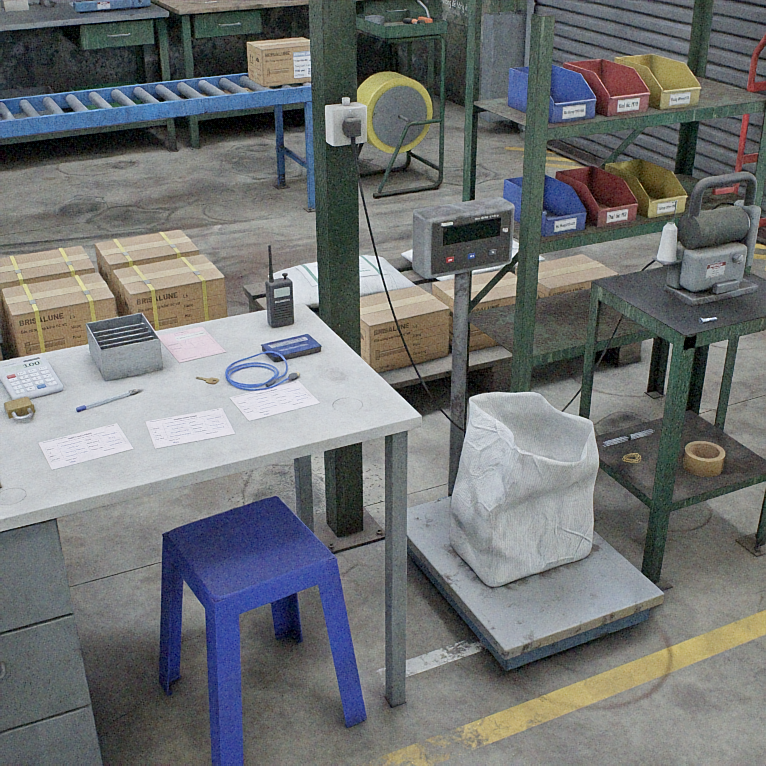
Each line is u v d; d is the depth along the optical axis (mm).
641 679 2436
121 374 2151
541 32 2480
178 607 2343
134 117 4806
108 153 6382
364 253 4861
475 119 2892
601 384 3721
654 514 2641
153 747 2262
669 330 2438
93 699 2388
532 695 2395
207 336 2325
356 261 2563
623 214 2871
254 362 2205
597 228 2846
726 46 4930
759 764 2208
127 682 2436
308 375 2161
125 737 2287
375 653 2521
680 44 5208
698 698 2381
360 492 2879
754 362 3868
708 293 2558
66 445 1920
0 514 1729
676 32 5214
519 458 2391
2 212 5421
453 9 7214
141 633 2586
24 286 3226
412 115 5565
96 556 2859
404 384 3449
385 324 3420
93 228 5189
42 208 5471
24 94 6341
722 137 5085
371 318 3442
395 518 2125
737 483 2714
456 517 2616
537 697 2390
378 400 2066
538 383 3730
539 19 2469
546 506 2540
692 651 2517
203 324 2383
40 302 3121
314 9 2296
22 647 1866
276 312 2348
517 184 2930
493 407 2688
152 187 5770
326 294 2595
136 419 2005
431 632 2586
